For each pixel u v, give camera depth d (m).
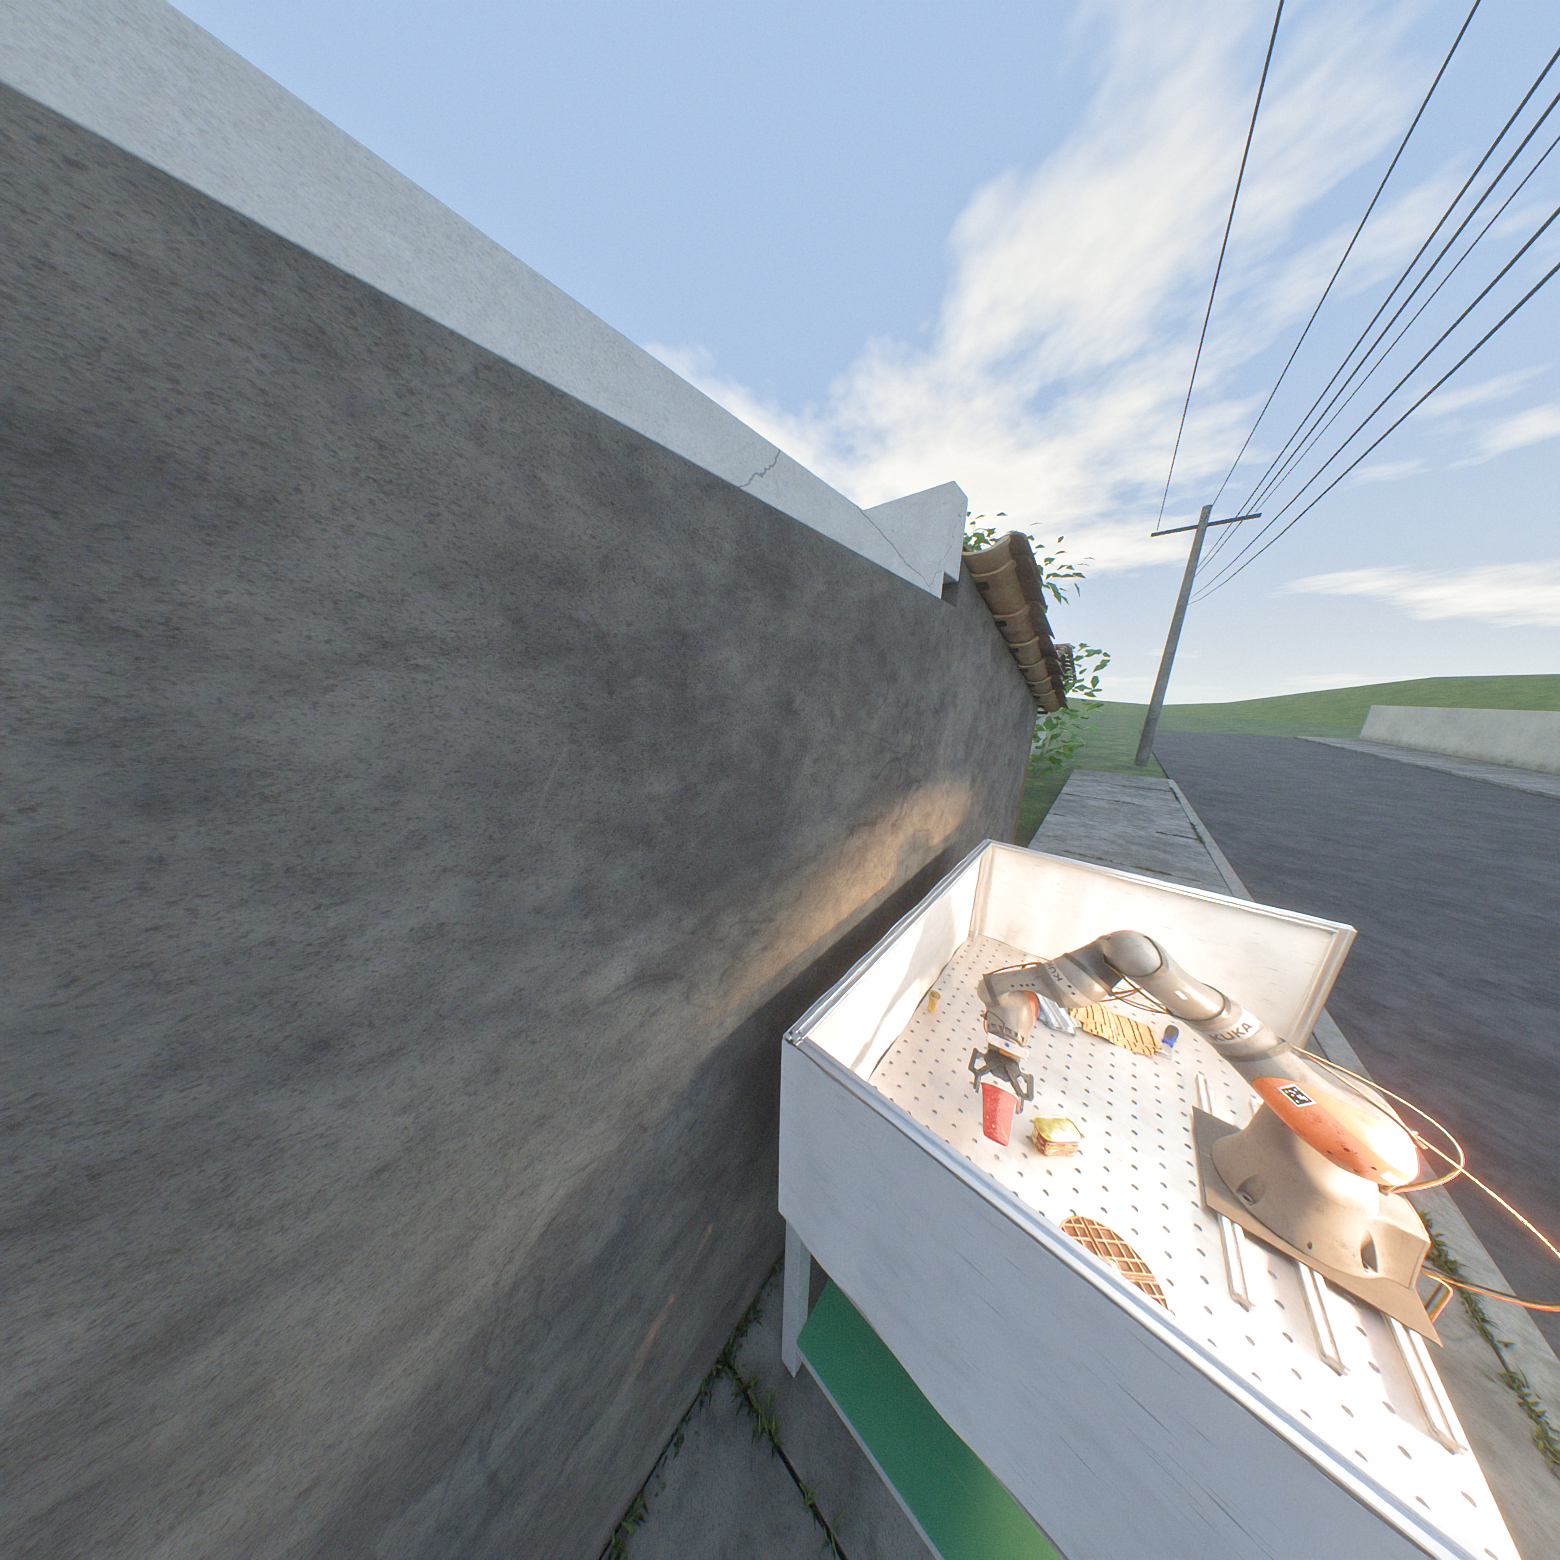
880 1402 0.861
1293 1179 0.810
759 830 0.760
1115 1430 0.443
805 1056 0.704
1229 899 1.276
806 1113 0.730
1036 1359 0.496
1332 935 1.147
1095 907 1.540
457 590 0.363
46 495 0.222
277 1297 0.355
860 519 0.832
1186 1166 0.953
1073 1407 0.474
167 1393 0.316
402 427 0.319
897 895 1.430
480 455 0.358
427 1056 0.410
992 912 1.815
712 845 0.671
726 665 0.624
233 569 0.272
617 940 0.561
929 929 1.375
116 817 0.256
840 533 0.788
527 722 0.426
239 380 0.261
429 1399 0.475
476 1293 0.496
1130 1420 0.430
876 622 0.961
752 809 0.734
